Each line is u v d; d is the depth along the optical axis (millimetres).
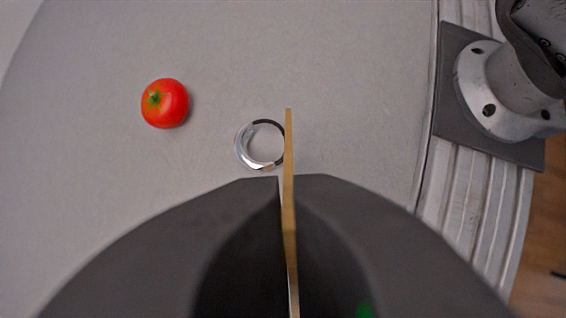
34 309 252
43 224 270
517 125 145
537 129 142
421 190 185
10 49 360
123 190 254
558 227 880
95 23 321
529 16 83
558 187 914
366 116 228
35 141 300
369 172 220
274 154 235
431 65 218
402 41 236
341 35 247
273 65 251
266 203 53
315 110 236
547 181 934
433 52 216
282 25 259
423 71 227
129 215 248
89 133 278
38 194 281
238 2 275
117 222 249
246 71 254
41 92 319
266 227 54
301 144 233
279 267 64
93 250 249
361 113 230
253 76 252
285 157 101
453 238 162
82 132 281
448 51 180
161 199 245
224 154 242
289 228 72
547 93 106
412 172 214
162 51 279
